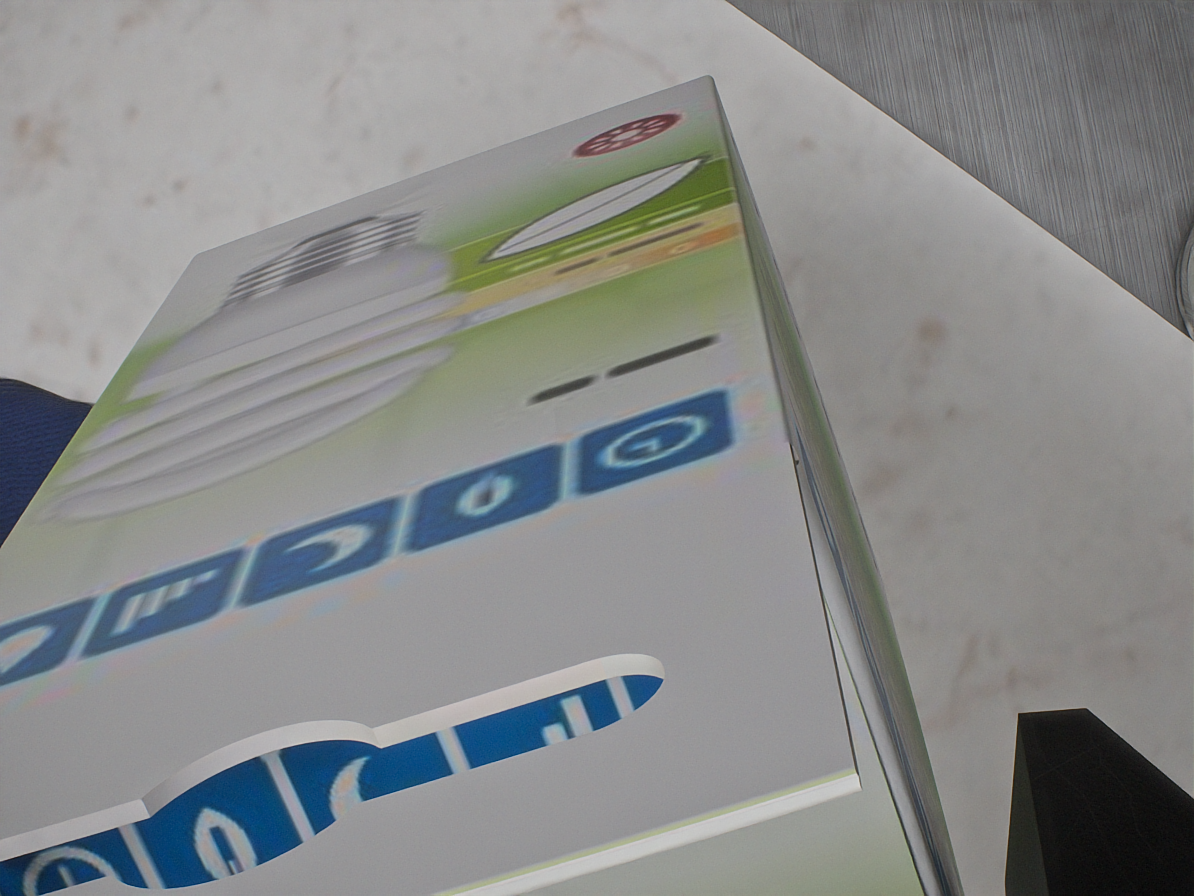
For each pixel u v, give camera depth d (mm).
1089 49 269
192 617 105
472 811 77
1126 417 261
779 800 70
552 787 76
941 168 267
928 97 269
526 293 138
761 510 93
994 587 258
